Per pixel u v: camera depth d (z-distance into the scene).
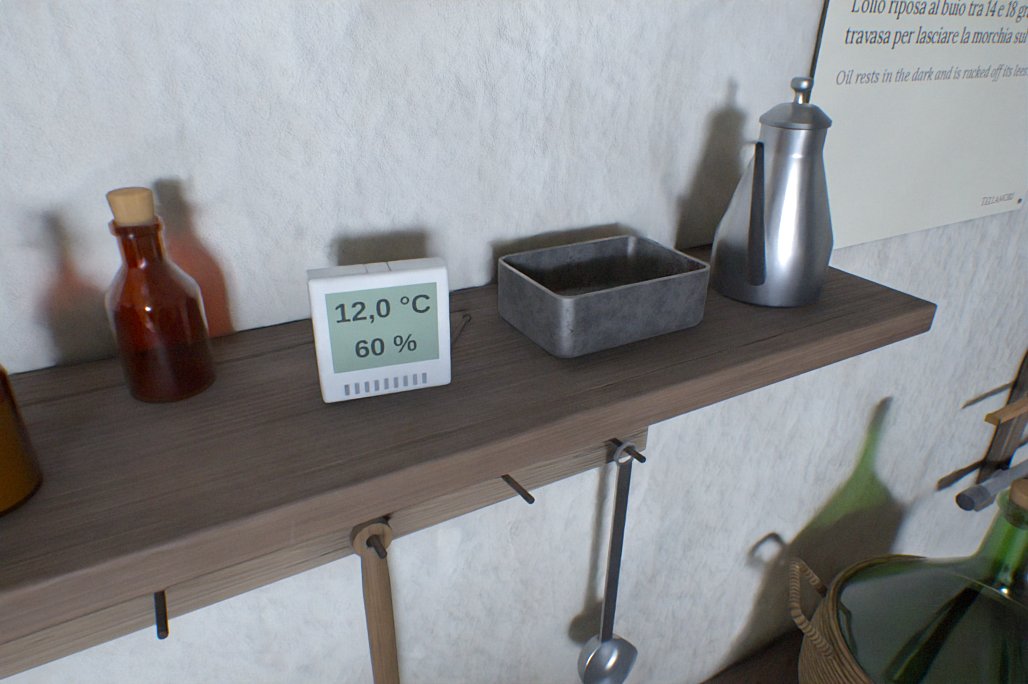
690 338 0.462
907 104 0.723
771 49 0.605
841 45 0.638
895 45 0.676
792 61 0.623
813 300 0.518
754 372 0.438
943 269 0.914
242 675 0.584
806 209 0.488
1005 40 0.767
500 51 0.479
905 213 0.803
